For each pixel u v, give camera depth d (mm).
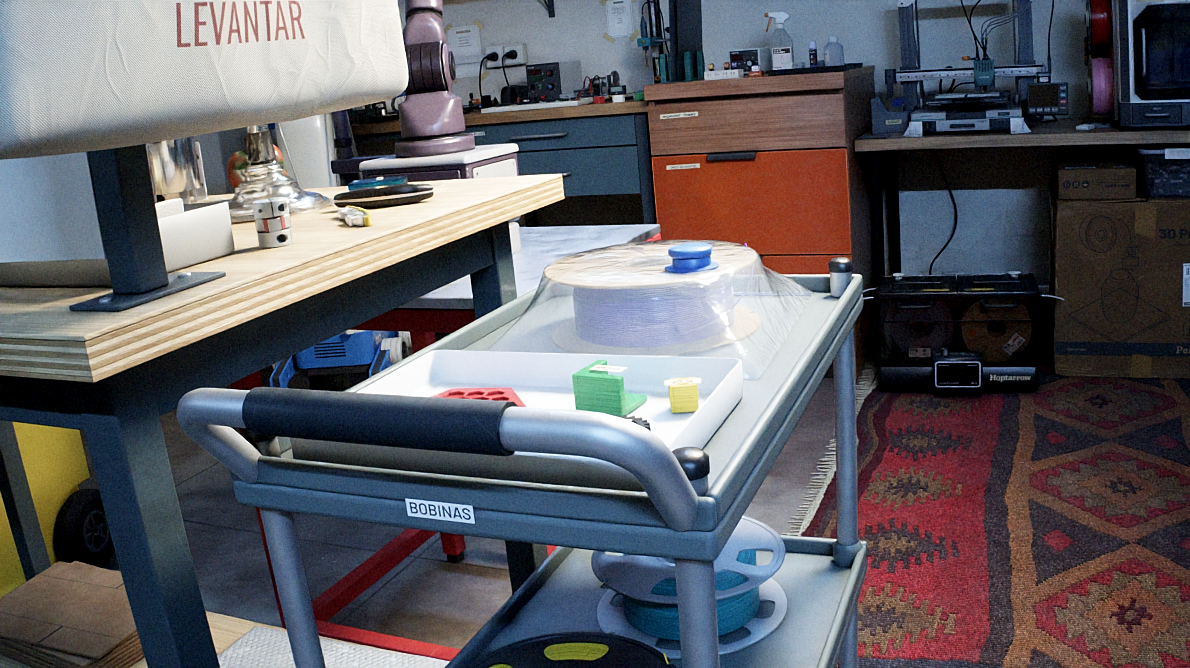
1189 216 2654
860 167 3136
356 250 831
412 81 1576
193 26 550
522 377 829
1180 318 2730
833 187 2933
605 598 1076
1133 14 2618
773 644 961
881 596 1845
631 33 3793
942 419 2686
